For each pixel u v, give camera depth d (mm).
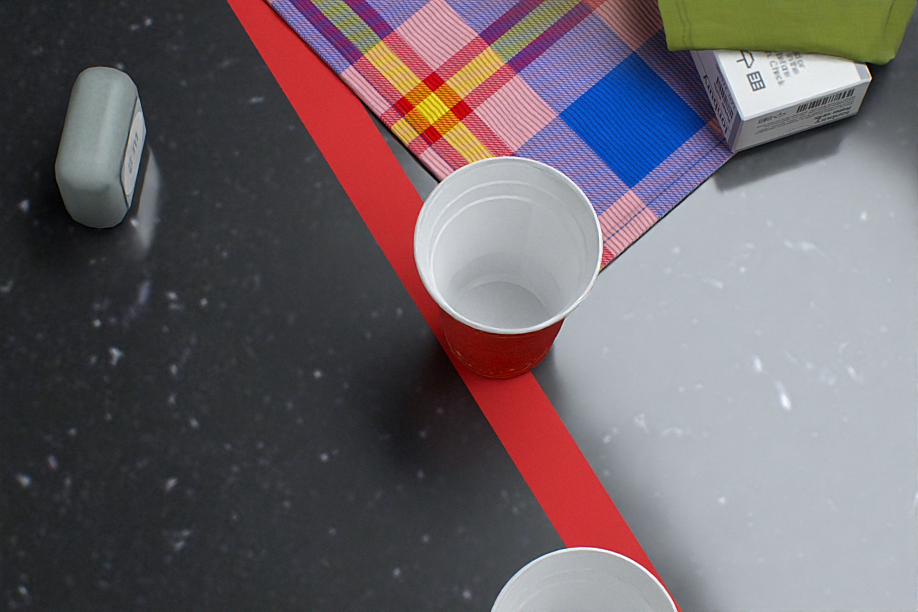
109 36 1190
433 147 1170
